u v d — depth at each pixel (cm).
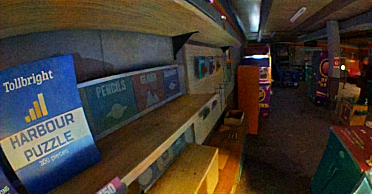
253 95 248.4
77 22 23.6
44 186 11.2
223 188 74.1
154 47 58.8
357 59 461.4
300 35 538.2
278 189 132.2
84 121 19.9
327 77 301.8
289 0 183.3
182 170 56.8
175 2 27.7
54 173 13.6
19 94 9.7
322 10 176.7
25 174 8.7
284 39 646.8
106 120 33.5
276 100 451.4
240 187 152.7
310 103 370.3
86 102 28.2
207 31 65.9
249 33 577.4
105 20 28.9
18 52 13.8
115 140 30.2
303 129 245.1
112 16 27.8
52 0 11.4
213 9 142.0
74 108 18.3
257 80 237.5
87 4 18.1
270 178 154.0
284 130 261.4
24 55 15.5
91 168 19.8
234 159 99.3
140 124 38.7
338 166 66.4
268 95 315.1
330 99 263.8
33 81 11.7
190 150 71.2
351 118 164.8
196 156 65.7
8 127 7.6
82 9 19.0
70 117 17.6
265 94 318.1
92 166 20.4
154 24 43.0
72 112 17.9
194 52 91.7
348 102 176.6
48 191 11.6
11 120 8.2
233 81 255.0
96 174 18.4
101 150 25.8
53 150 14.3
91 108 29.5
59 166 14.7
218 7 163.9
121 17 30.2
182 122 37.5
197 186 47.0
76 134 18.4
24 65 10.1
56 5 13.3
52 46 22.1
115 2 21.4
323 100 324.3
